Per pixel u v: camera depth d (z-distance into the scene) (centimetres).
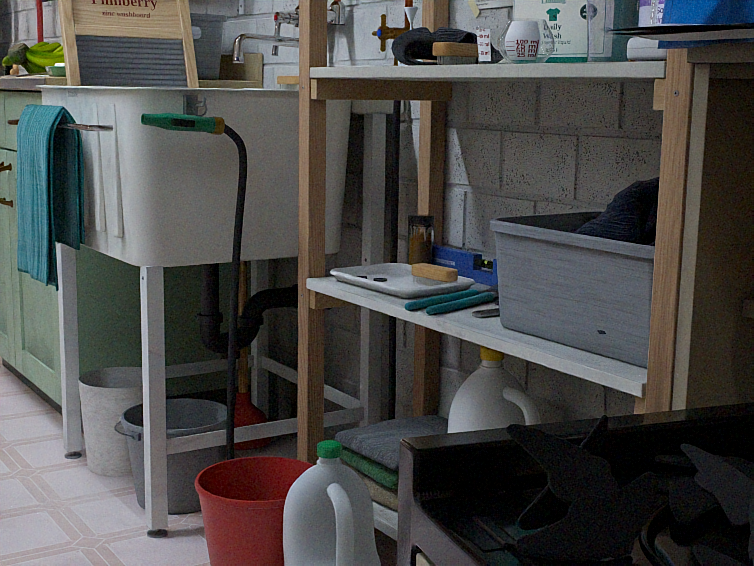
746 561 63.4
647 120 168.2
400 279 198.1
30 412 289.6
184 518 220.2
